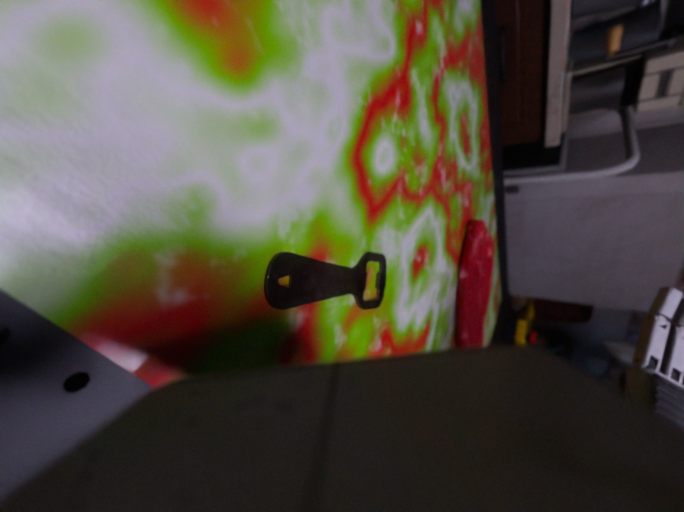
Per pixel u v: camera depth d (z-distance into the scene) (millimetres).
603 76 606
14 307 78
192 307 115
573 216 892
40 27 77
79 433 91
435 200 320
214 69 114
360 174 200
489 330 656
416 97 261
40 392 83
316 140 163
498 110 551
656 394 228
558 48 569
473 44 387
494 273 649
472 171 433
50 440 85
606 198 814
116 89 91
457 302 409
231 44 119
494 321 701
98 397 94
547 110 644
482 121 457
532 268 1096
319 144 165
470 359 53
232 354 131
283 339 155
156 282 104
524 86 642
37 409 83
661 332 257
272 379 54
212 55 113
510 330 839
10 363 78
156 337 105
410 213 270
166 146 103
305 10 149
